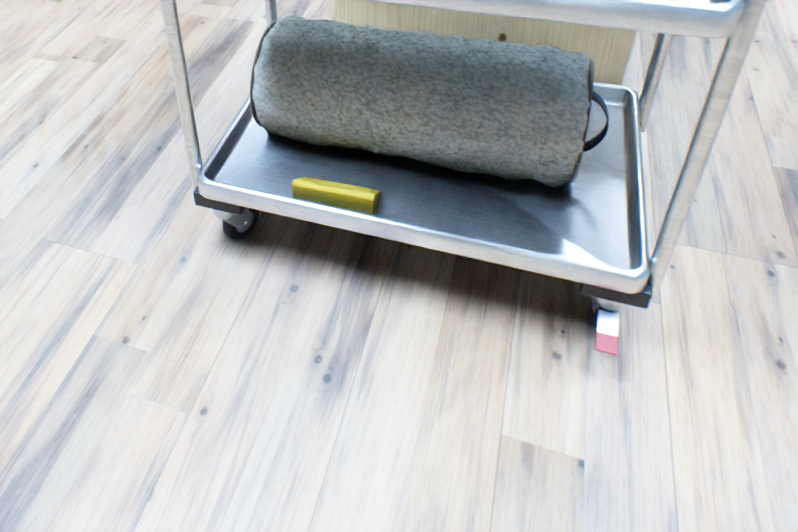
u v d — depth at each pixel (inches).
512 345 38.69
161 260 45.66
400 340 39.49
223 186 41.45
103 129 57.59
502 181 41.64
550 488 32.55
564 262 35.09
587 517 31.45
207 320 41.60
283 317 41.35
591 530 31.01
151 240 47.16
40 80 64.37
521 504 32.10
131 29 70.75
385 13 60.33
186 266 45.09
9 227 49.22
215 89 60.99
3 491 34.41
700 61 58.75
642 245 35.44
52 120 59.16
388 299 41.80
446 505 32.31
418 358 38.49
